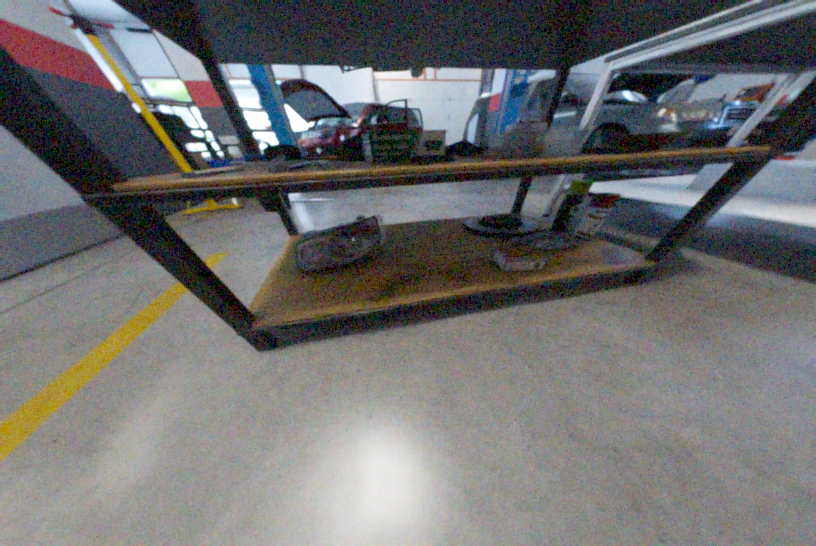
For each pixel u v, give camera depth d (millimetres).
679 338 517
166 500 305
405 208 1767
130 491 314
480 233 884
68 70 1373
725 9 453
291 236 962
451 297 542
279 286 599
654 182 1278
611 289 698
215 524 283
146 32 5319
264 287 598
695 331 534
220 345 553
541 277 588
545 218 1387
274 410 407
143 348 554
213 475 327
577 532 266
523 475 313
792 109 399
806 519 268
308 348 533
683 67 987
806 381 416
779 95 1175
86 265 1018
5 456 358
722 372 439
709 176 1019
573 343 516
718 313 585
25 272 977
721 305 612
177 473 330
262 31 460
